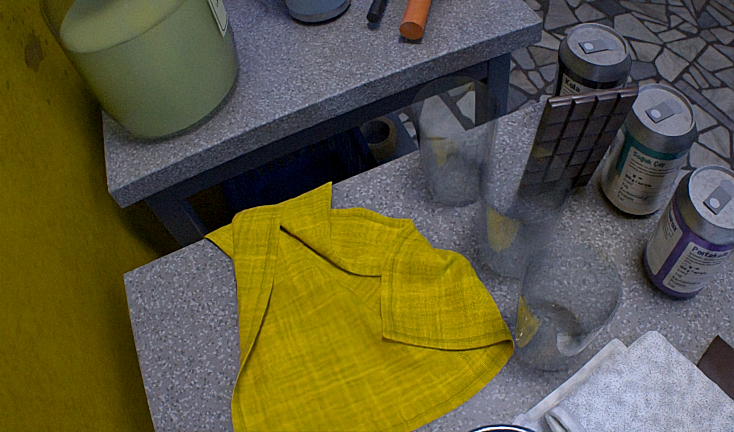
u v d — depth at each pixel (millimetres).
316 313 462
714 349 390
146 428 459
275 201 1348
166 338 474
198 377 451
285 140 641
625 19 1798
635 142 398
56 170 487
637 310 428
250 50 645
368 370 434
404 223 501
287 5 648
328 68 608
